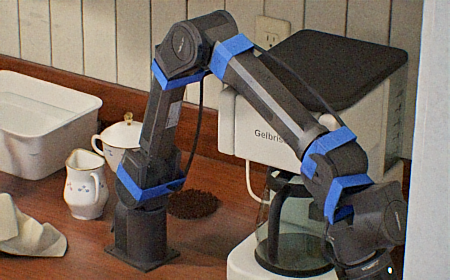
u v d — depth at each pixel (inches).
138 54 92.46
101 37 93.81
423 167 50.82
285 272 73.14
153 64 71.60
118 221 78.18
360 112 69.54
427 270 52.26
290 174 70.86
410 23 79.99
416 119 50.56
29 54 98.20
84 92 95.84
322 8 83.04
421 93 50.08
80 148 83.80
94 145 89.28
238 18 86.80
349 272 63.39
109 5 92.45
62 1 94.71
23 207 84.12
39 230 77.31
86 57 95.21
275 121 65.18
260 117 69.24
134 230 76.71
